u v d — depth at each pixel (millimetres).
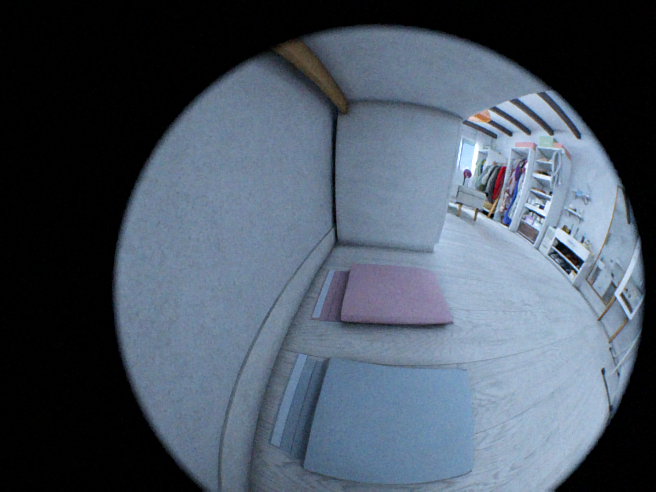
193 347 88
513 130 1121
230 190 125
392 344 366
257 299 251
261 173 178
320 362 311
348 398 230
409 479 112
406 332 395
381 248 744
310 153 317
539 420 145
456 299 506
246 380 181
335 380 254
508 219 2037
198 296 107
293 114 156
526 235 1708
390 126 363
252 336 231
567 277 942
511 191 1721
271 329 287
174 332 59
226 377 141
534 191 1265
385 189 563
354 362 287
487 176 2131
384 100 268
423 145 412
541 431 114
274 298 314
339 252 688
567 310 499
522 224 1763
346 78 120
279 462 117
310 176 370
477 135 2096
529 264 928
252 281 232
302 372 285
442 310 417
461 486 88
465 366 320
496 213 2319
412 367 322
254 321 241
